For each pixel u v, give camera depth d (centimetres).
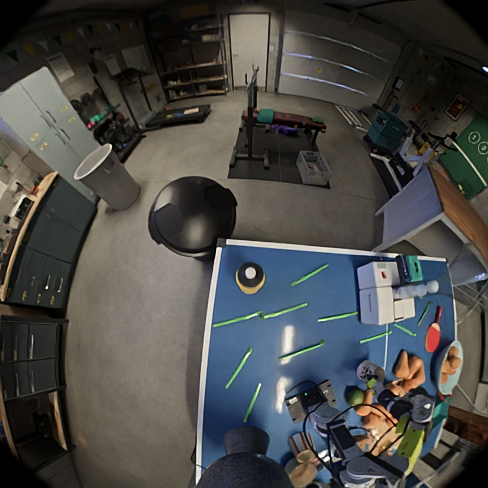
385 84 191.4
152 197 166.0
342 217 151.3
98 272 130.3
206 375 41.3
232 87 308.5
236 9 109.5
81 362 88.7
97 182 110.8
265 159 177.1
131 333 108.6
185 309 119.3
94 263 134.3
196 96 314.2
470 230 45.7
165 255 137.7
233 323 48.7
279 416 34.4
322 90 274.5
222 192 86.7
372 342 42.8
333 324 47.1
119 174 128.9
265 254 57.9
